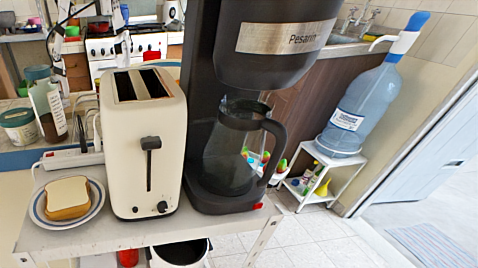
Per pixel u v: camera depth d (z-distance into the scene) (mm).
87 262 868
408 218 1677
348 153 1421
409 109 1258
